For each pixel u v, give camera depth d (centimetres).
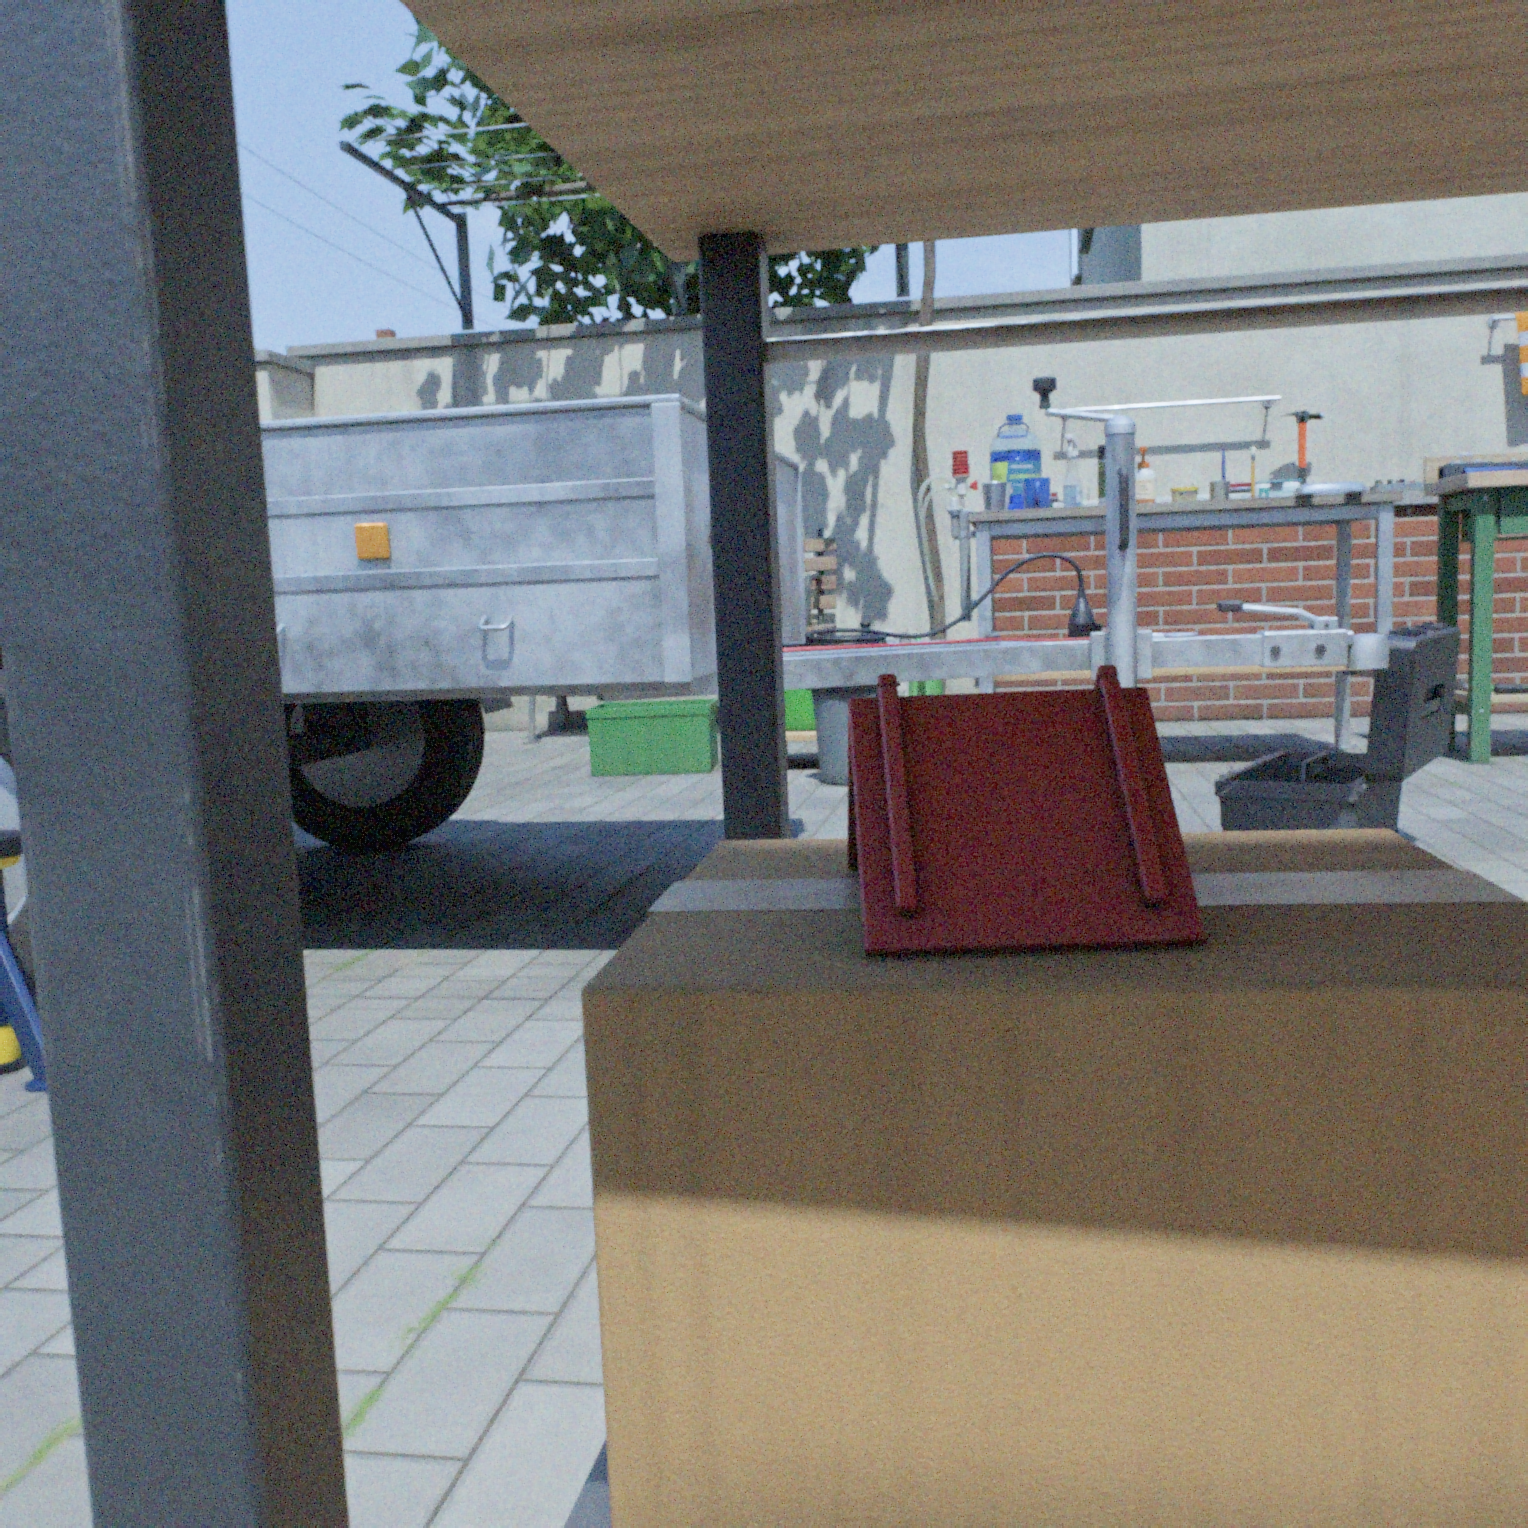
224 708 21.7
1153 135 57.0
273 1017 22.9
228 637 21.8
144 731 20.8
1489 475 403.5
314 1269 24.1
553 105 50.7
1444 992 34.5
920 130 55.2
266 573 23.0
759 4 42.8
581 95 49.8
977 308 600.6
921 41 46.2
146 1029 21.4
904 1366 37.5
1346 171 63.3
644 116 52.3
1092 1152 36.1
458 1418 102.8
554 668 207.2
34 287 20.3
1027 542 575.1
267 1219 22.6
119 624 20.7
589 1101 37.8
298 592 212.3
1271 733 519.4
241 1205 21.9
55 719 21.1
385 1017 204.5
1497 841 300.3
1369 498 407.3
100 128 19.8
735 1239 37.6
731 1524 38.7
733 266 69.7
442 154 574.3
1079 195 65.4
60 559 20.7
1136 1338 36.5
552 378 634.2
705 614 217.3
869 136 55.7
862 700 43.9
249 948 22.2
